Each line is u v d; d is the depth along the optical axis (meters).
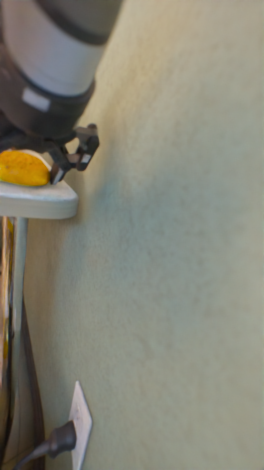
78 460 0.365
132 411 0.243
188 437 0.174
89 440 0.346
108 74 0.315
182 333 0.182
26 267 1.012
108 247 0.303
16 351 0.431
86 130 0.269
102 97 0.330
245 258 0.139
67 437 0.370
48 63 0.163
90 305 0.352
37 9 0.144
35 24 0.149
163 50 0.211
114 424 0.278
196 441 0.168
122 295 0.267
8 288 0.375
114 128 0.294
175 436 0.186
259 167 0.132
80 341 0.388
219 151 0.156
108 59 0.316
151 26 0.229
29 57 0.164
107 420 0.294
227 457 0.148
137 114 0.247
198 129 0.173
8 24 0.162
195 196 0.174
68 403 0.444
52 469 0.517
